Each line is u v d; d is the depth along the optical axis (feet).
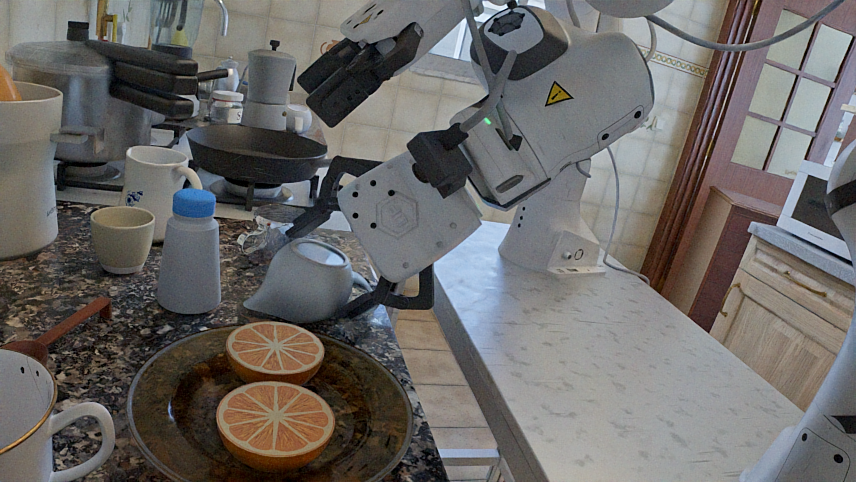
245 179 2.565
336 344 1.621
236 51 7.068
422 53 1.366
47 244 1.753
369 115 7.851
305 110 4.601
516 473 1.789
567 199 3.181
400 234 1.552
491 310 2.635
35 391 0.822
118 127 2.402
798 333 5.333
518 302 2.791
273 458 0.975
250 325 1.383
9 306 1.397
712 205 8.326
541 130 1.427
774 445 1.569
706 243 8.135
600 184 9.165
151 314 1.543
